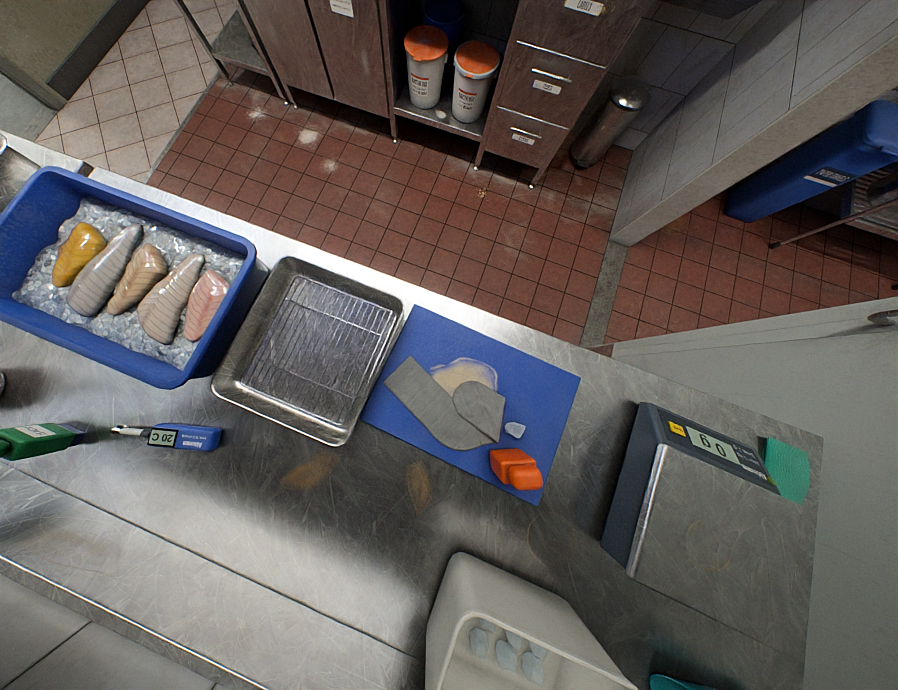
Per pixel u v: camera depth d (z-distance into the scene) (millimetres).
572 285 1422
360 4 1006
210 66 1695
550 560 382
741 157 899
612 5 783
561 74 978
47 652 249
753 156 884
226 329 408
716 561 315
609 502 397
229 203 1503
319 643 330
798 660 361
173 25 1760
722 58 1129
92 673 248
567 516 393
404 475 402
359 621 366
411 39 1159
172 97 1645
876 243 1485
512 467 316
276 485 398
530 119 1164
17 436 348
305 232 1471
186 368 357
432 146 1589
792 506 327
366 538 386
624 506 364
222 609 325
